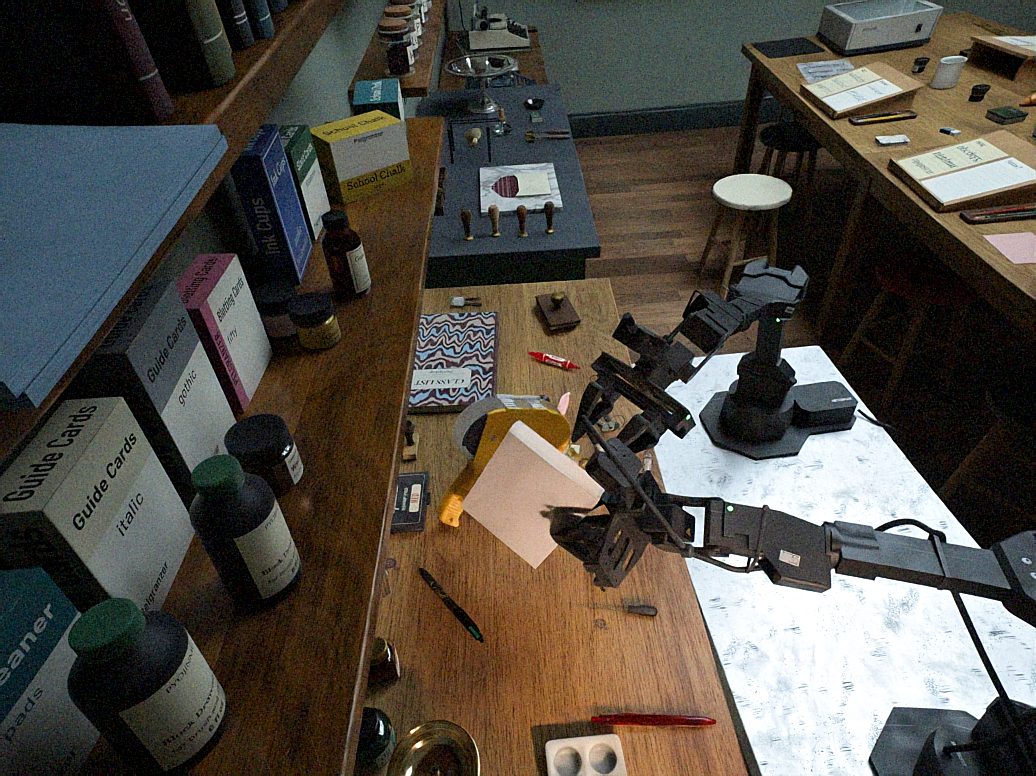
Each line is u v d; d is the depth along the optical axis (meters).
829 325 2.760
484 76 2.371
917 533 1.223
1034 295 1.661
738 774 0.766
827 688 1.024
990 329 2.804
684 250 3.434
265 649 0.468
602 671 0.854
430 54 1.676
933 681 1.032
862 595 1.134
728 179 2.966
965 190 2.004
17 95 0.261
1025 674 1.045
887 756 0.952
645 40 4.333
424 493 1.069
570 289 1.541
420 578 0.969
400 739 0.807
